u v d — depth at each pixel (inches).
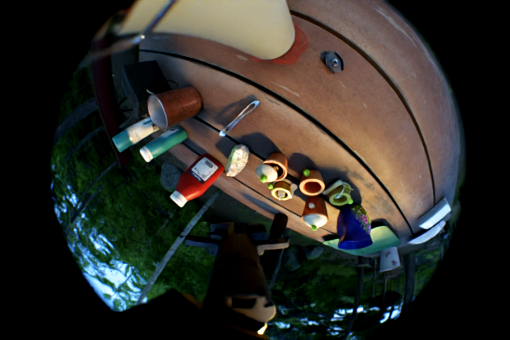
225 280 2.34
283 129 8.64
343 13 2.12
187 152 15.97
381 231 11.20
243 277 2.53
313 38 4.06
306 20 3.66
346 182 9.21
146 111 8.89
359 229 7.32
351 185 9.16
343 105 5.89
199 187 11.15
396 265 8.16
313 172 9.29
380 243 13.40
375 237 12.67
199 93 8.95
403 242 10.72
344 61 4.24
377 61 3.17
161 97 6.05
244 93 7.87
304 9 2.87
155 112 7.65
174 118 7.46
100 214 166.86
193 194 10.62
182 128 12.67
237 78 7.33
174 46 6.27
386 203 8.37
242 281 2.35
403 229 9.01
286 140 9.13
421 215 6.06
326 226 15.02
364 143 6.61
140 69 6.20
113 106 31.50
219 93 8.49
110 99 27.12
